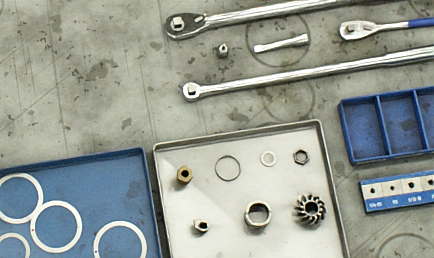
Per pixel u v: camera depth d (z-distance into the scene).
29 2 2.104
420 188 1.990
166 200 2.001
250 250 1.977
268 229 1.986
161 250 1.981
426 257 1.974
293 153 2.014
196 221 1.969
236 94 2.054
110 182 2.010
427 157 2.020
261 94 2.053
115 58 2.074
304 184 2.006
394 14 2.091
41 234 1.987
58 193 2.006
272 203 1.998
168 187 2.007
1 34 2.088
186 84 2.035
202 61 2.071
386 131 2.004
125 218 1.993
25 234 1.987
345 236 1.955
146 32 2.086
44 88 2.060
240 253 1.975
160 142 2.031
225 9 2.097
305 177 2.010
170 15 2.080
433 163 2.018
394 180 1.994
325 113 2.043
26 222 1.993
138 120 2.042
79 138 2.035
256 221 1.990
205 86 2.037
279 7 2.071
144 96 2.054
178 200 2.001
